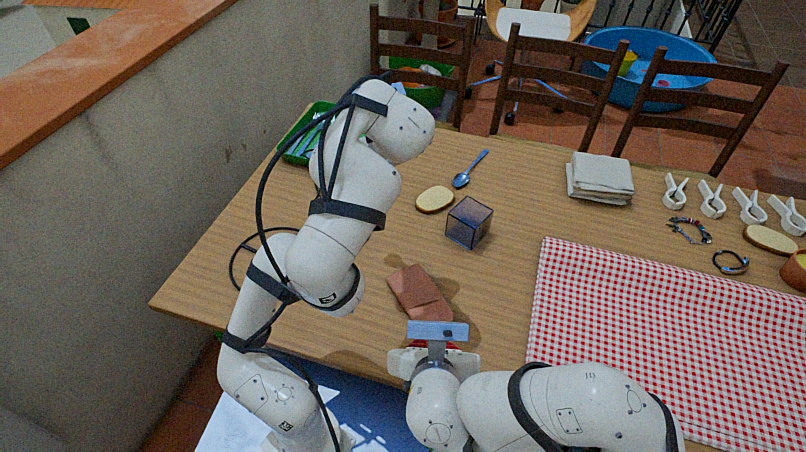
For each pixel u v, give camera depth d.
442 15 3.069
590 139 1.700
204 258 1.015
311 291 0.540
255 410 0.647
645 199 1.163
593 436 0.415
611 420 0.408
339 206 0.539
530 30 2.381
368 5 2.390
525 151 1.290
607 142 2.524
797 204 1.158
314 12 1.841
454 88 1.760
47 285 0.979
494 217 1.113
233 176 1.560
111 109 1.030
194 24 1.196
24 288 0.931
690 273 0.949
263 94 1.620
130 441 1.365
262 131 1.672
